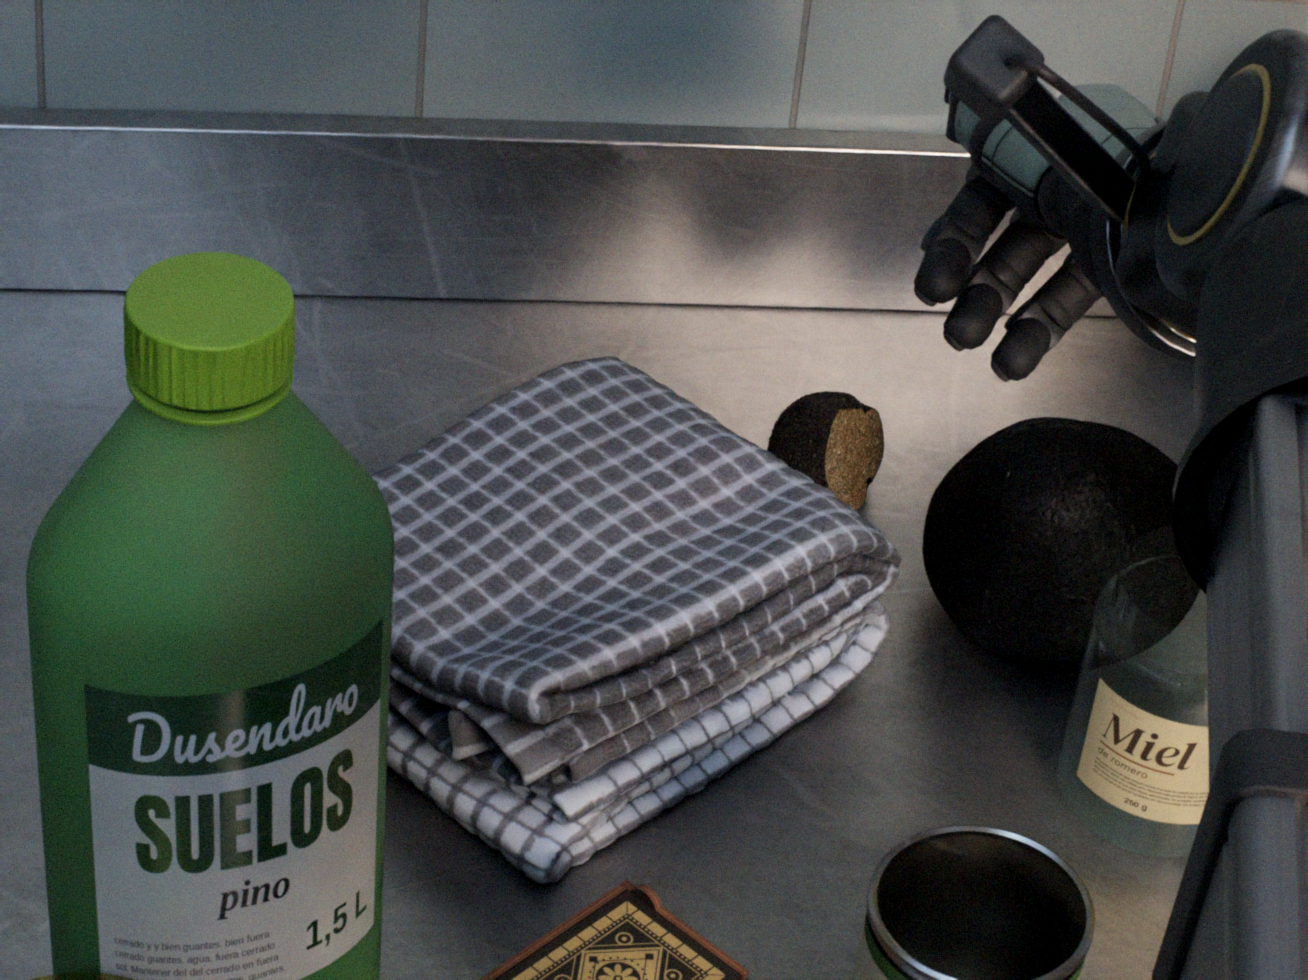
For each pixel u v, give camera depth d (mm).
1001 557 1088
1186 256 708
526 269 1261
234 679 827
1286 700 563
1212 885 550
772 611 1036
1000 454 1089
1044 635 1099
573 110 1232
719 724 1042
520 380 1229
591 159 1229
